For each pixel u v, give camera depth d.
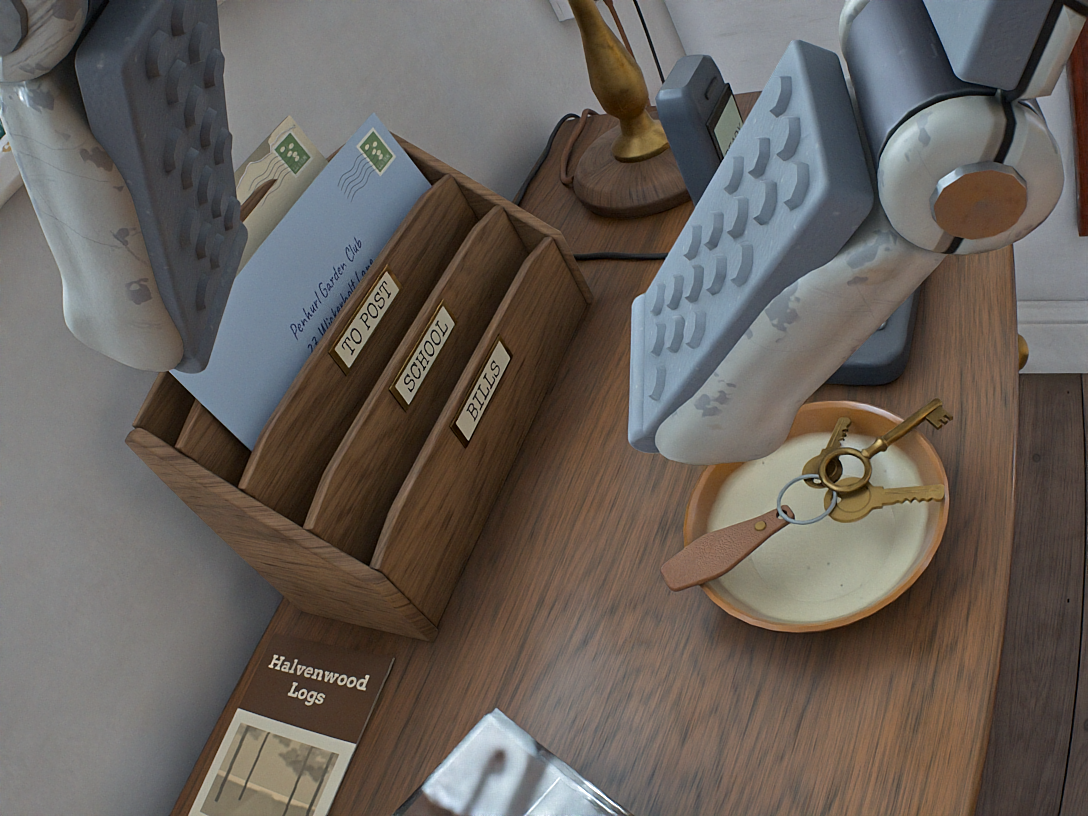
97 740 0.425
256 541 0.437
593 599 0.429
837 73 0.052
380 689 0.444
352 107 0.609
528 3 0.809
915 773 0.295
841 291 0.052
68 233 0.054
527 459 0.518
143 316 0.062
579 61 0.893
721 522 0.409
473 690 0.420
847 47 0.050
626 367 0.536
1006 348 0.413
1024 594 1.058
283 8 0.545
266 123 0.540
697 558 0.376
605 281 0.606
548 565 0.457
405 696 0.435
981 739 0.290
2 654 0.379
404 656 0.454
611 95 0.617
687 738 0.354
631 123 0.641
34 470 0.404
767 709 0.347
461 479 0.478
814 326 0.056
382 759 0.412
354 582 0.422
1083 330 1.179
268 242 0.454
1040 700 0.943
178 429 0.429
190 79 0.053
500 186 0.769
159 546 0.474
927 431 0.404
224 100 0.062
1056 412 1.223
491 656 0.431
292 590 0.481
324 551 0.415
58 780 0.398
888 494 0.354
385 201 0.523
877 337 0.432
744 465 0.421
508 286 0.558
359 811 0.394
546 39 0.837
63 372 0.421
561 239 0.563
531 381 0.537
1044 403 1.246
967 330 0.434
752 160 0.056
